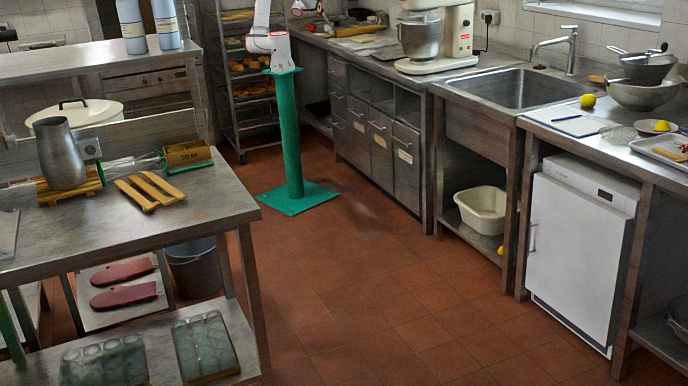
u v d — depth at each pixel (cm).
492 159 266.5
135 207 188.1
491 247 288.3
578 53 284.3
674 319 209.6
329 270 308.4
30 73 181.4
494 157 264.7
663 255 222.1
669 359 200.8
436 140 302.8
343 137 412.6
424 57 302.8
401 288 289.7
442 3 296.5
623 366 222.7
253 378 212.7
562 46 292.8
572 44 277.6
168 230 172.6
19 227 180.7
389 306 277.3
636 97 223.2
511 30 324.7
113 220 180.8
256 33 346.4
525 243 260.0
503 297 277.8
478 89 299.7
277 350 254.5
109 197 196.4
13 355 226.4
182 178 206.8
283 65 345.9
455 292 283.9
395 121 334.0
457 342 251.6
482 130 267.8
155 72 392.8
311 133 501.2
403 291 287.3
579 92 272.5
